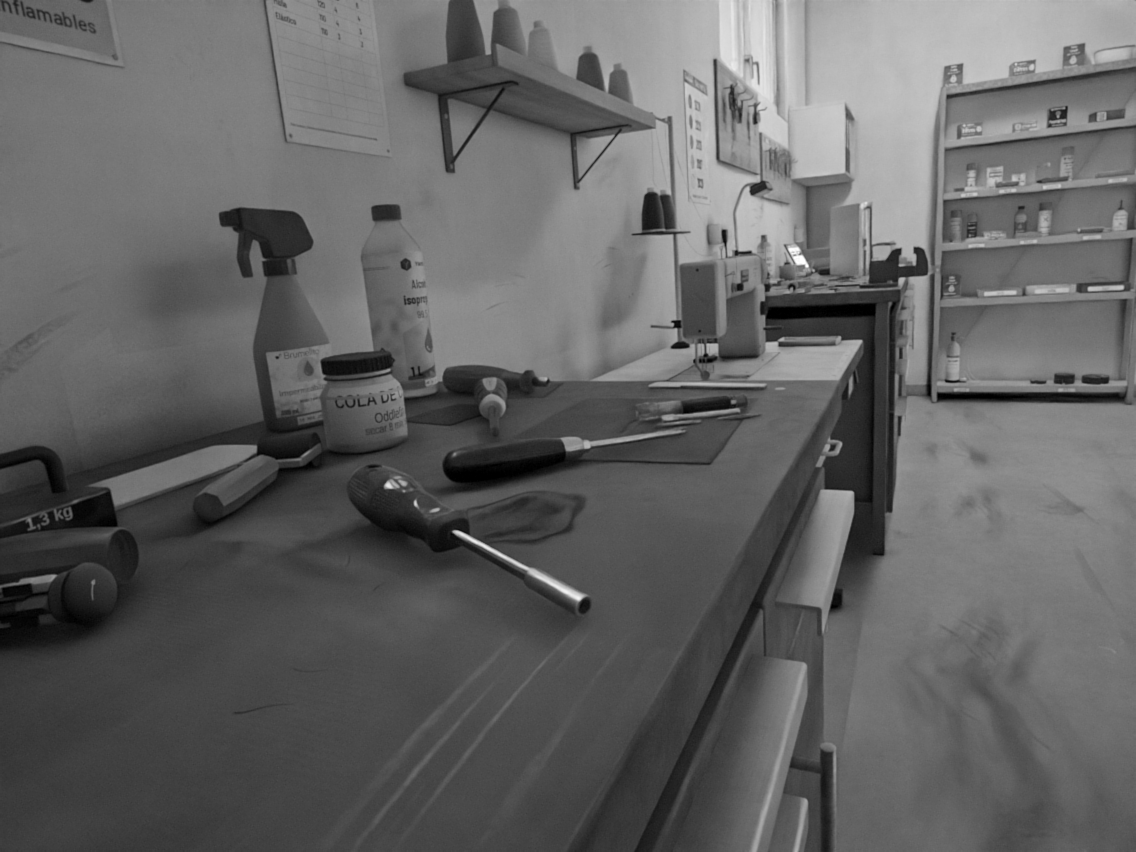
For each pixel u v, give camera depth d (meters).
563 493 0.514
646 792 0.257
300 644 0.328
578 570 0.383
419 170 1.183
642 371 1.842
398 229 1.139
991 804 1.400
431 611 0.350
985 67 4.455
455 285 1.282
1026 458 3.483
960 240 4.631
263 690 0.293
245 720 0.273
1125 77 4.195
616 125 1.626
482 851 0.203
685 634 0.310
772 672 0.462
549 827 0.210
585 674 0.286
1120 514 2.733
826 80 4.823
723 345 1.939
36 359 0.677
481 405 0.775
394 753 0.248
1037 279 4.592
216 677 0.305
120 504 0.561
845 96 4.799
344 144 1.026
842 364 1.711
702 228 2.699
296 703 0.282
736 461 0.559
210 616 0.363
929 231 4.776
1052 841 1.305
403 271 0.922
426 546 0.434
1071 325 4.573
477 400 0.823
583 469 0.570
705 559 0.385
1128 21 4.135
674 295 2.414
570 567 0.388
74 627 0.363
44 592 0.353
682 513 0.456
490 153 1.374
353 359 0.661
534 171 1.530
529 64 1.156
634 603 0.342
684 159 2.478
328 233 1.005
